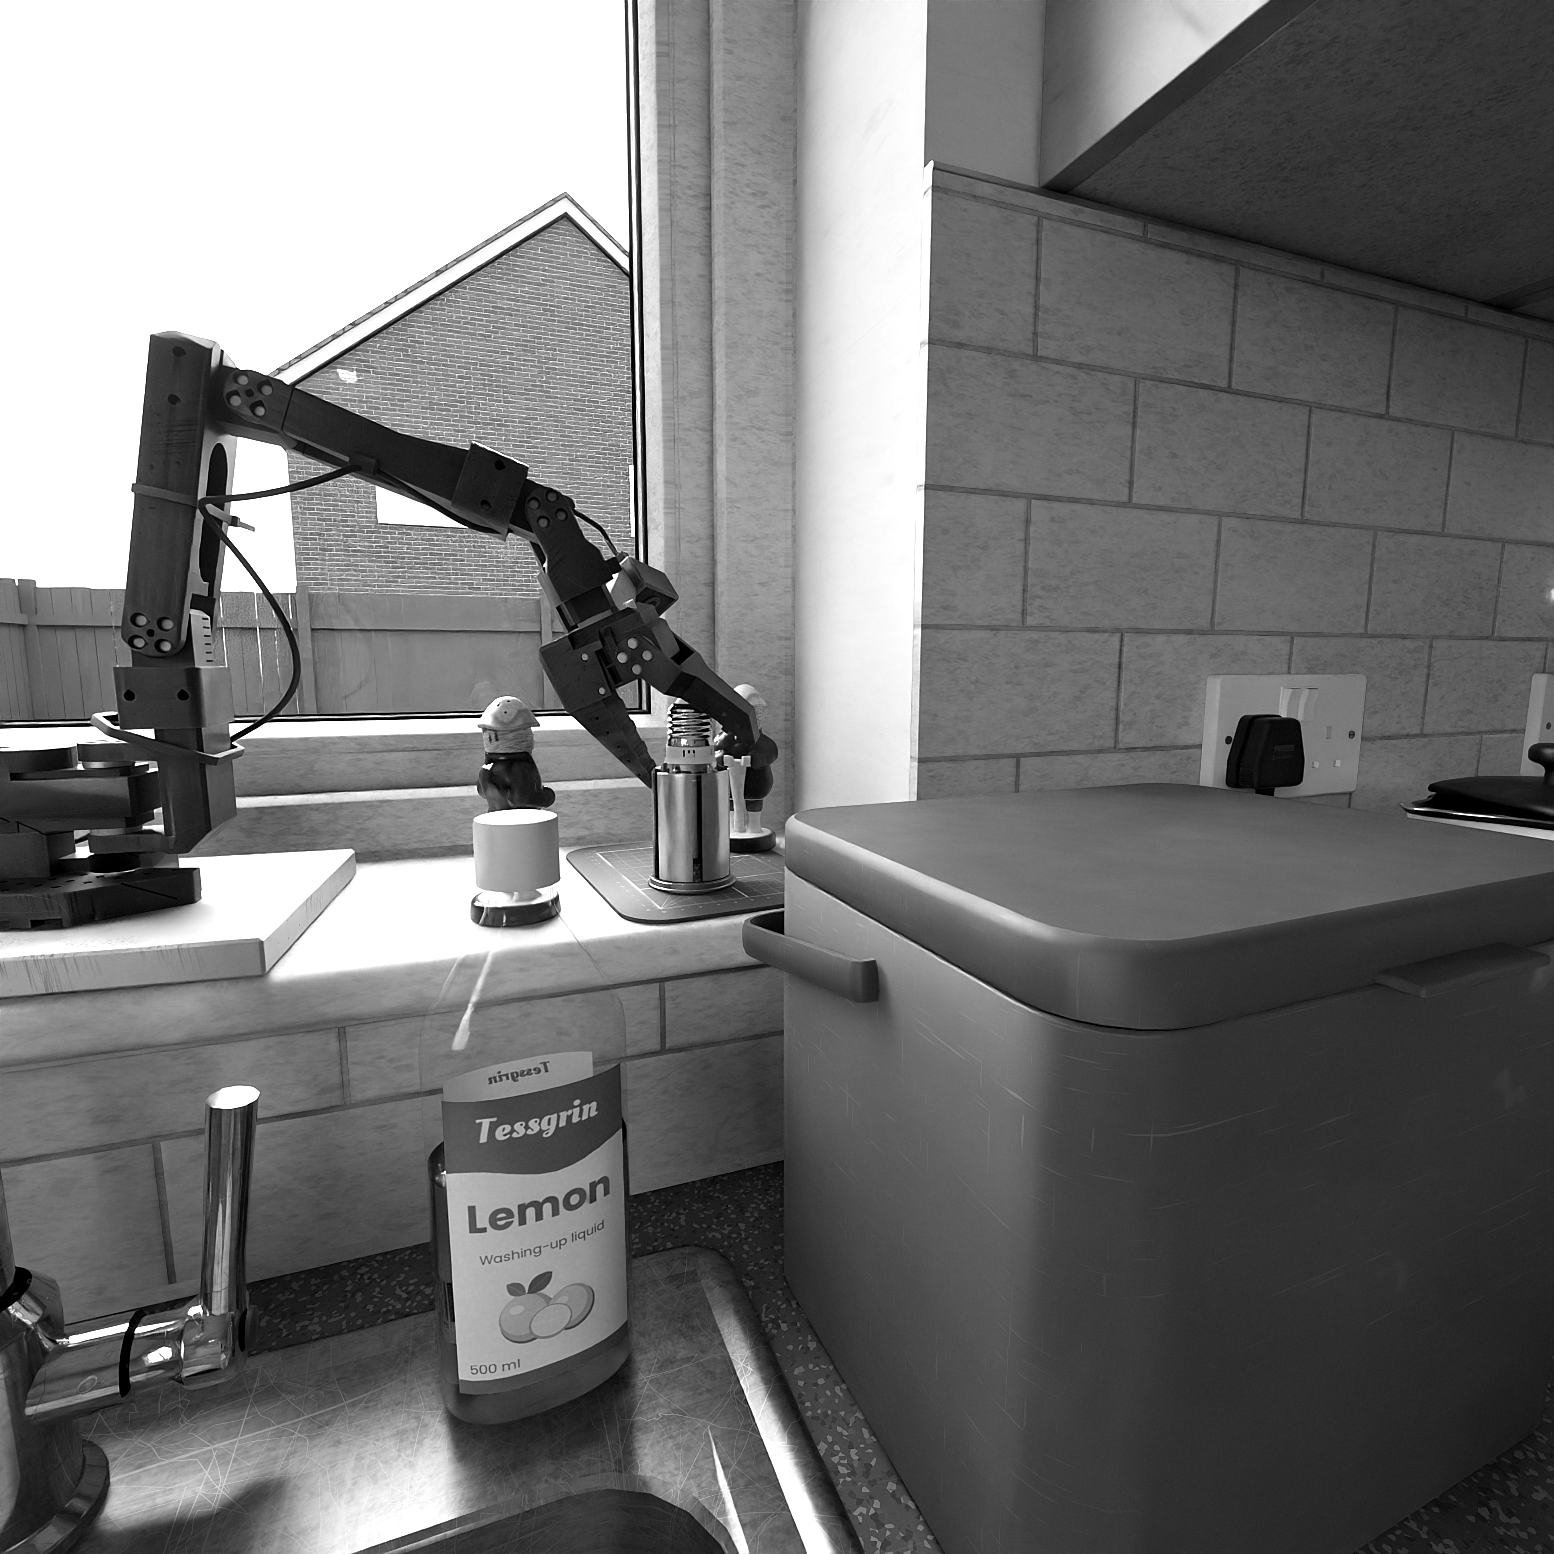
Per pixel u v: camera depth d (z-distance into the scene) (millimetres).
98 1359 253
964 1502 240
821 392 554
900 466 462
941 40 419
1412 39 336
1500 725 651
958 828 319
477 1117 274
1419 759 619
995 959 213
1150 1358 201
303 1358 322
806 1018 327
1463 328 576
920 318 435
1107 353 470
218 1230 264
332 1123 374
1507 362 597
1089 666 495
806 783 612
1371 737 596
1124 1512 207
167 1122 349
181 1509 265
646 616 436
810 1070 326
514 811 297
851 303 507
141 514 353
